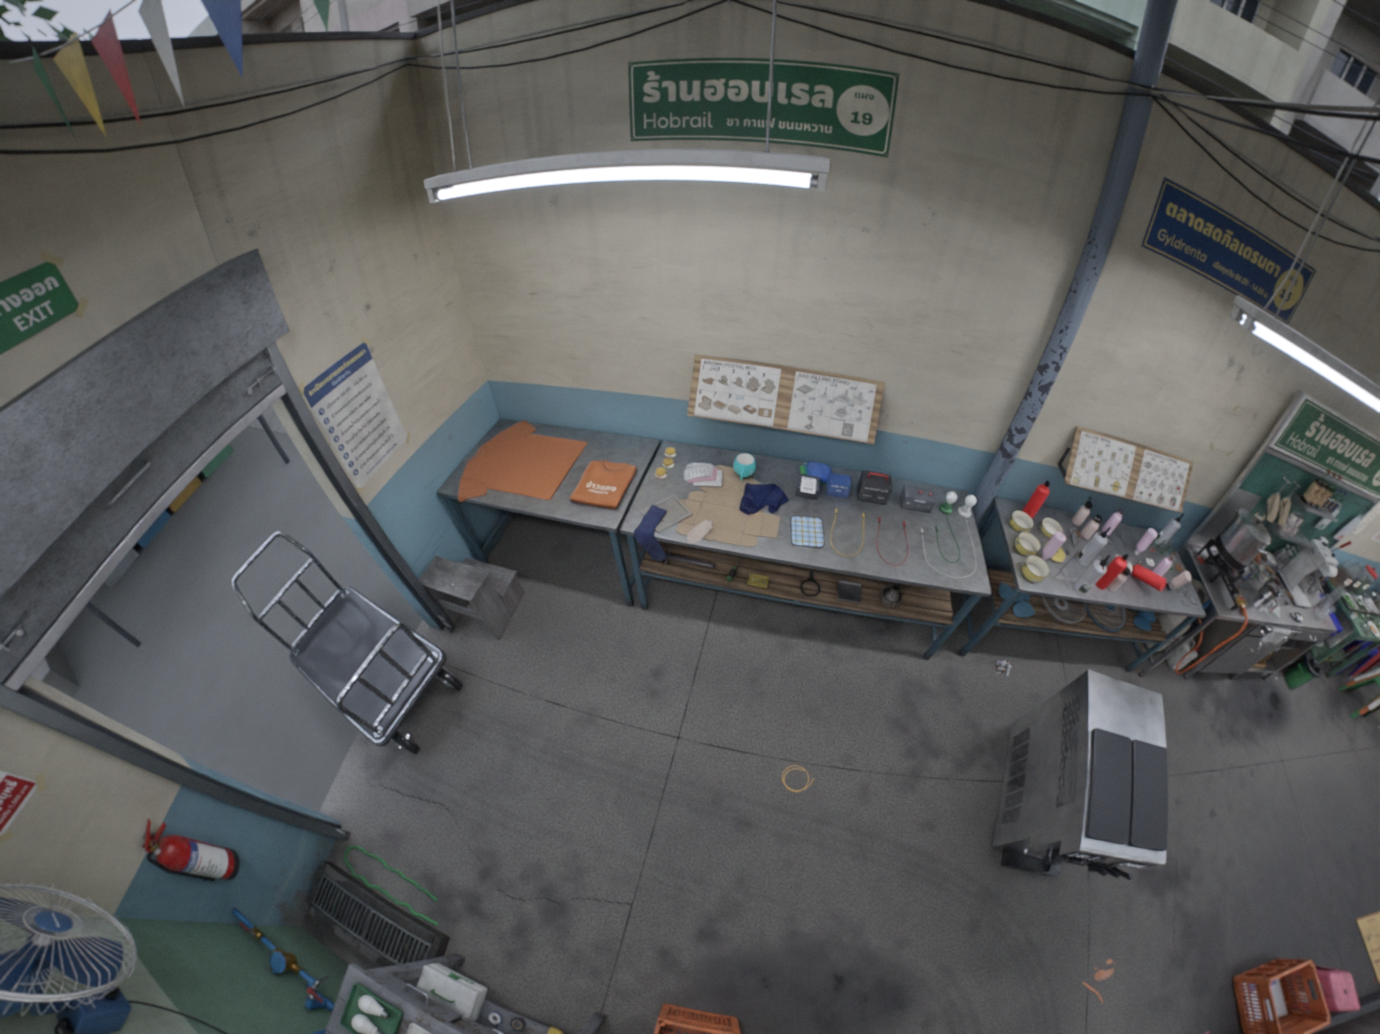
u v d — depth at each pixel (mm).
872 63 1199
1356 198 623
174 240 697
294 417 1415
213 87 578
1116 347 1689
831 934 1555
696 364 2328
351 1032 581
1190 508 2130
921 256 1717
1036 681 2448
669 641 2692
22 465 344
